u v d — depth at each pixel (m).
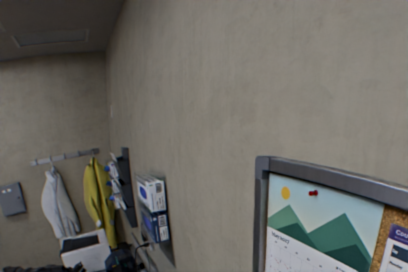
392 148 0.258
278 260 0.477
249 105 0.434
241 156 0.503
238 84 0.439
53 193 2.072
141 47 0.872
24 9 0.735
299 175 0.355
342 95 0.283
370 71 0.240
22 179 1.882
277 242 0.464
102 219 2.440
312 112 0.331
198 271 0.903
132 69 1.058
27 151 1.806
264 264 0.521
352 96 0.273
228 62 0.440
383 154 0.270
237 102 0.459
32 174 1.930
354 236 0.325
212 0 0.408
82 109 1.968
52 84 1.668
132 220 1.726
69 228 2.340
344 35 0.243
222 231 0.663
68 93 1.807
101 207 2.423
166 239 1.061
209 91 0.529
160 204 0.978
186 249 0.949
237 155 0.513
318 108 0.320
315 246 0.389
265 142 0.432
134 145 1.311
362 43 0.231
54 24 1.035
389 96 0.236
